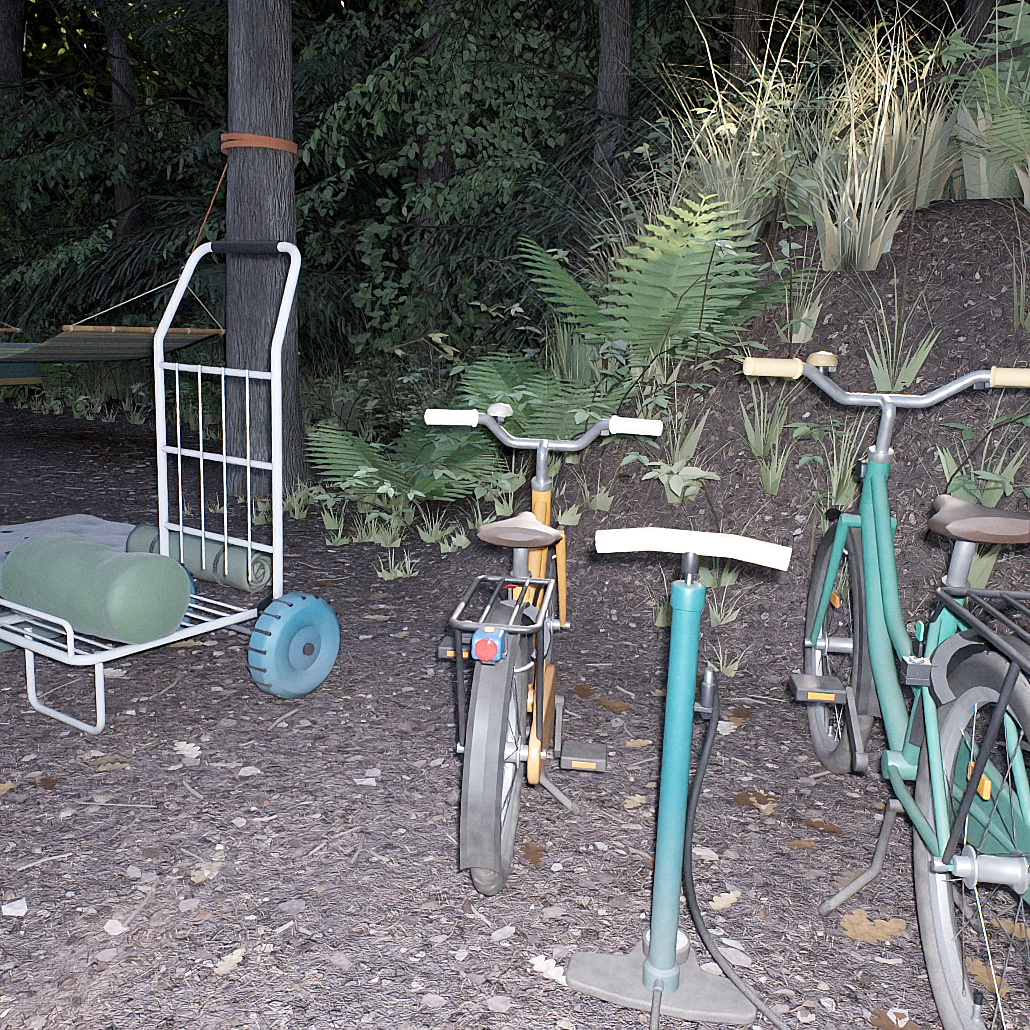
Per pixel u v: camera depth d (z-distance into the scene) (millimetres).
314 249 7746
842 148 3438
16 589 2080
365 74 6889
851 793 1927
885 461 1761
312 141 6292
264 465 2241
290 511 4207
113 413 7087
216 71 11066
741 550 1198
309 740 2064
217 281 6480
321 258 8211
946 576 1365
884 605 1650
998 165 3348
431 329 7589
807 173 3205
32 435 6289
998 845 1274
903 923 1511
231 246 2336
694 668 1244
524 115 6572
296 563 3460
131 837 1667
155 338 2389
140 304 8815
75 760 1934
